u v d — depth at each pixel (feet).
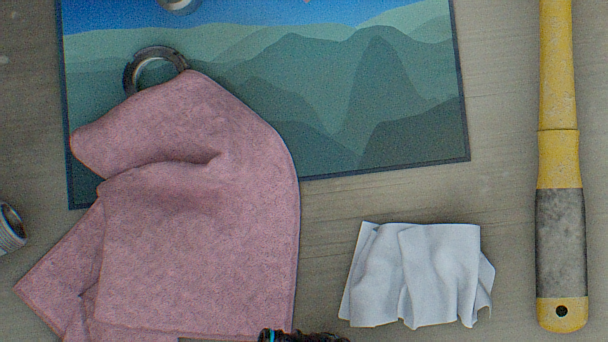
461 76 3.357
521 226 3.305
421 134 3.334
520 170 3.327
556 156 3.234
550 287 3.198
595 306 3.275
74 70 3.361
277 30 3.376
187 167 3.227
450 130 3.335
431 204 3.314
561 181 3.225
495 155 3.333
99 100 3.349
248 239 3.290
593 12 3.389
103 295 3.197
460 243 3.214
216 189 3.290
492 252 3.296
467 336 3.264
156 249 3.184
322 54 3.366
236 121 3.278
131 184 3.227
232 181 3.265
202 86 3.293
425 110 3.343
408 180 3.324
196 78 3.297
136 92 3.317
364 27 3.377
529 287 3.282
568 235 3.208
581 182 3.249
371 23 3.378
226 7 3.385
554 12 3.269
